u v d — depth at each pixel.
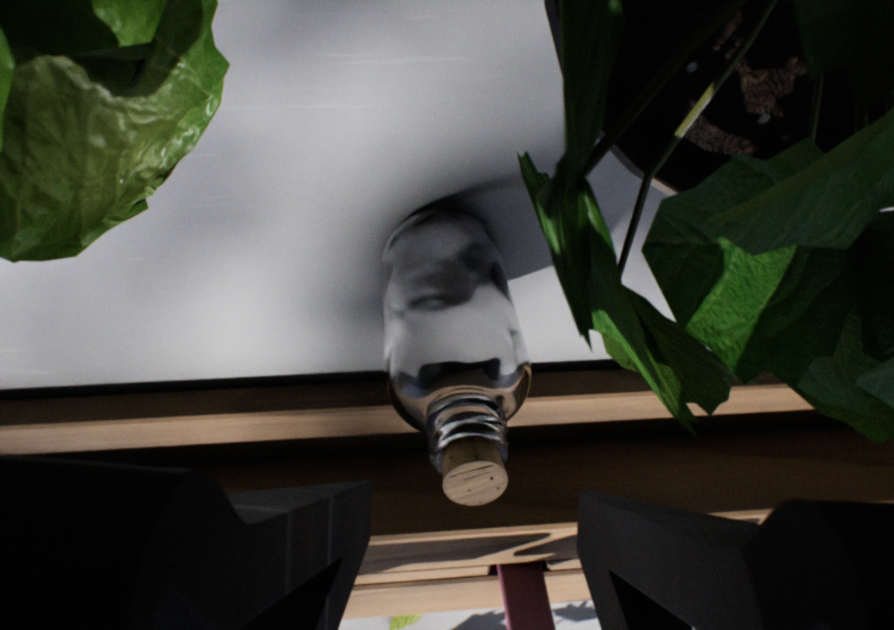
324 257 0.251
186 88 0.126
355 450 0.283
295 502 0.093
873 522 0.056
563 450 0.285
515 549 0.262
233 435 0.272
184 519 0.059
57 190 0.127
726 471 0.278
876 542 0.055
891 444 0.291
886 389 0.103
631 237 0.124
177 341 0.266
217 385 0.280
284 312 0.263
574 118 0.073
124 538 0.054
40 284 0.247
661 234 0.098
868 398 0.115
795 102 0.153
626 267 0.266
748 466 0.280
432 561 0.262
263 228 0.243
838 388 0.118
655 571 0.091
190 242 0.243
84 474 0.059
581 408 0.281
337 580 0.107
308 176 0.234
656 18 0.141
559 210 0.075
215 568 0.066
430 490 0.269
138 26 0.101
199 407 0.270
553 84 0.224
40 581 0.052
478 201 0.244
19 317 0.254
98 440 0.268
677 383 0.113
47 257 0.127
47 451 0.268
